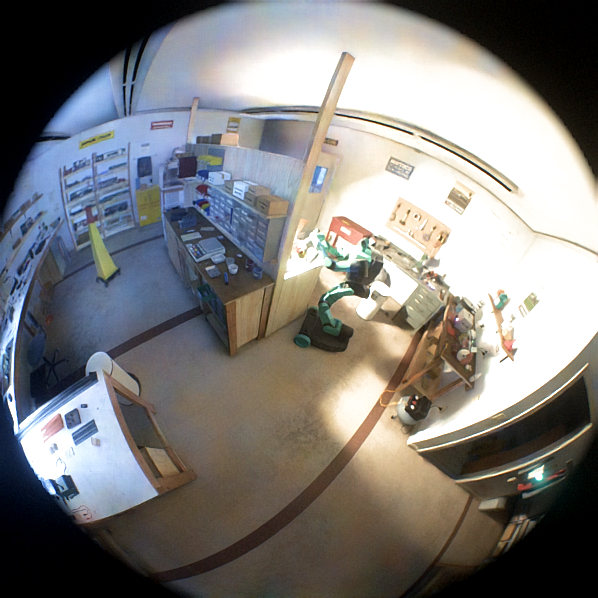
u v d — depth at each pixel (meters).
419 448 1.581
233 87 1.108
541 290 0.958
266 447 1.429
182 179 1.766
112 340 1.514
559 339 0.514
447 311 2.244
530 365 0.761
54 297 1.273
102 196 1.892
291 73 0.755
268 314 1.943
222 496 0.981
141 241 2.819
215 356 1.908
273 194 1.210
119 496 0.264
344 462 1.469
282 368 2.052
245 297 1.488
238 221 1.486
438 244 2.610
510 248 1.734
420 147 1.821
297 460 1.407
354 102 1.182
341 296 1.889
